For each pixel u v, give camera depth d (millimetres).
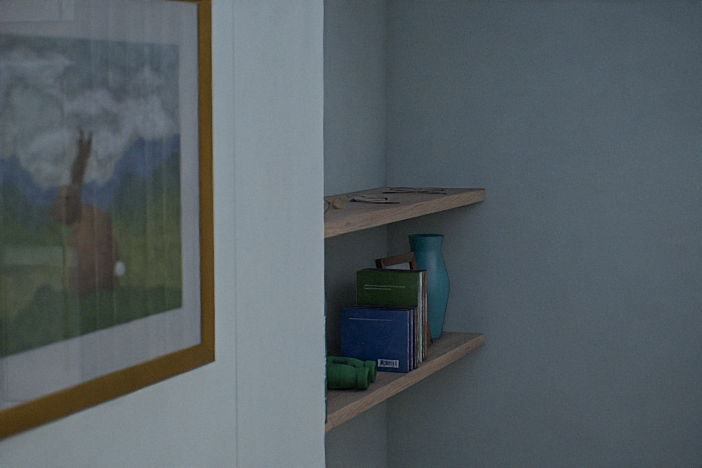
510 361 3780
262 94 2224
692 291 3621
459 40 3758
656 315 3653
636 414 3688
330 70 3475
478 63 3747
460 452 3841
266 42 2232
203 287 2023
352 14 3595
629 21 3619
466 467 3839
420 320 3354
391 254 3859
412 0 3789
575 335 3721
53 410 1676
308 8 2376
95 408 1805
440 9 3767
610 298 3686
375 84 3754
